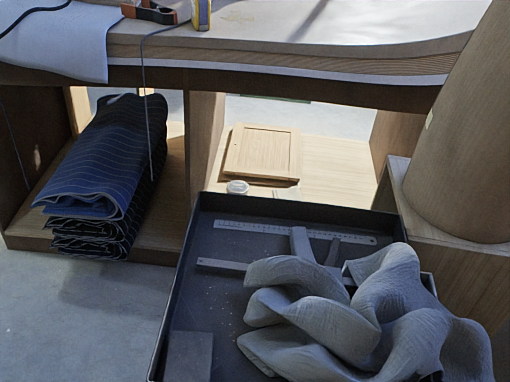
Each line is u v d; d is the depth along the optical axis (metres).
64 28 1.035
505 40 0.634
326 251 0.812
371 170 2.089
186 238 0.765
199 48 1.033
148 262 1.834
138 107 1.903
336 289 0.678
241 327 0.708
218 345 0.687
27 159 1.902
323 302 0.614
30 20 1.042
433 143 0.753
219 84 1.203
